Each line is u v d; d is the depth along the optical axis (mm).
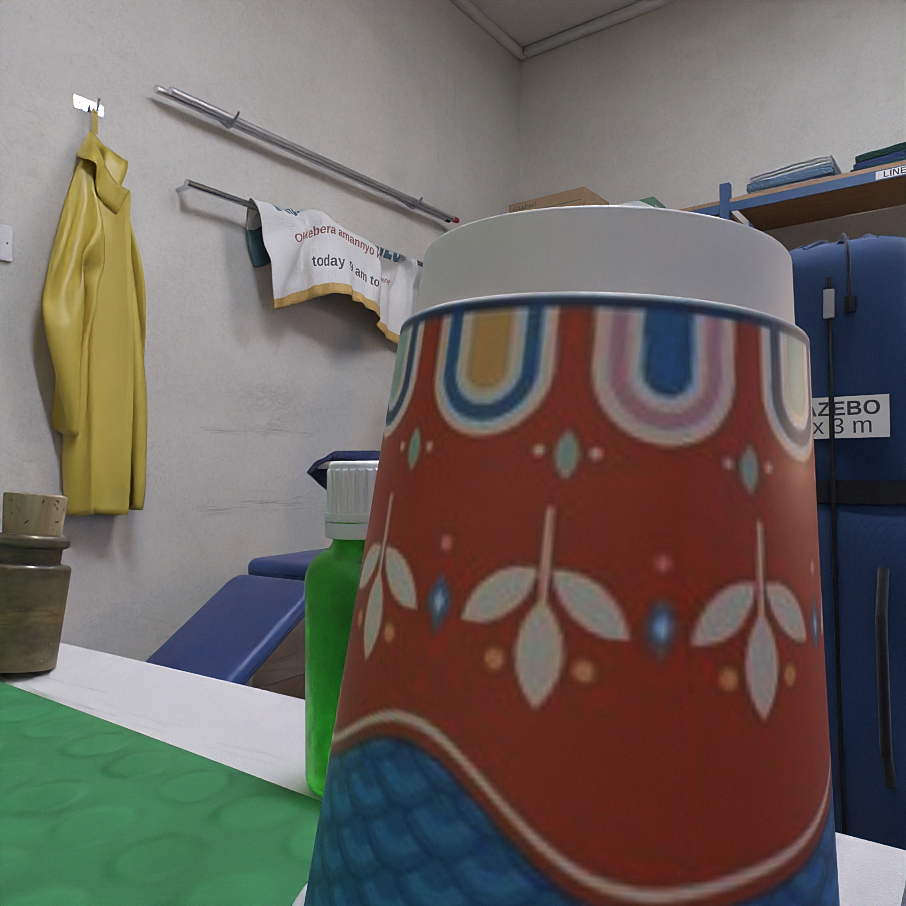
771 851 93
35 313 1881
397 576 107
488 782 92
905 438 885
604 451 95
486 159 3591
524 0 3434
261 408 2450
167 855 158
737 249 103
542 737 91
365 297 2622
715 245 102
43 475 1888
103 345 1948
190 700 277
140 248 2114
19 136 1863
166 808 180
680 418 95
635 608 92
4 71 1840
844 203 2841
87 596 1973
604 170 3589
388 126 3004
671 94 3405
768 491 99
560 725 91
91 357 1925
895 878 156
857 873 157
